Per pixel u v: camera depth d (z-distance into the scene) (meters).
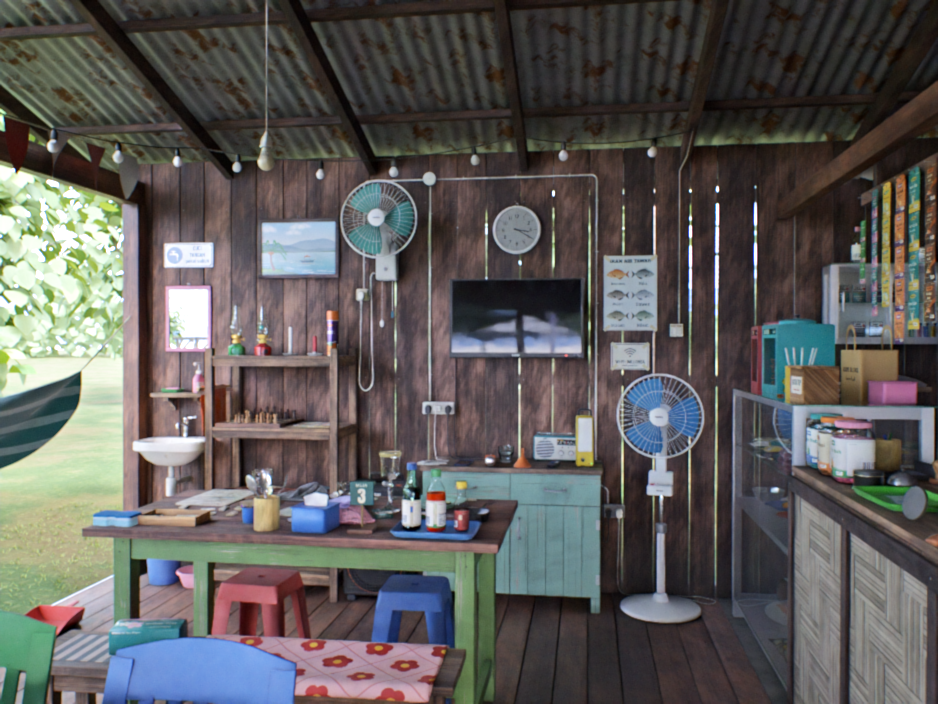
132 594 2.626
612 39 3.504
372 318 4.493
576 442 4.037
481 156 4.395
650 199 4.264
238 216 4.605
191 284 4.650
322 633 3.695
